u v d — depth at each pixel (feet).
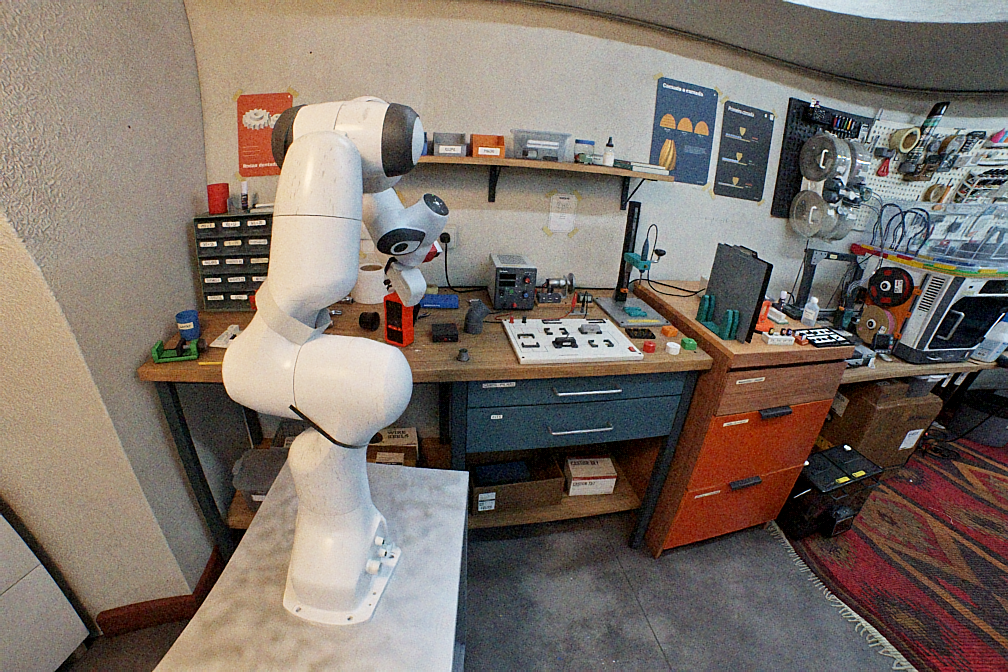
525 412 4.160
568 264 5.881
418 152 1.873
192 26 3.840
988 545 5.548
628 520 5.961
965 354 5.850
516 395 4.064
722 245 4.544
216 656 1.519
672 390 4.426
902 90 5.722
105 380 2.821
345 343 1.649
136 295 3.210
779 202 6.049
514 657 3.946
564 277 5.454
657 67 5.012
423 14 4.292
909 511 5.952
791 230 6.377
